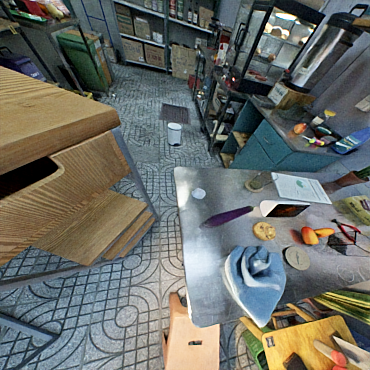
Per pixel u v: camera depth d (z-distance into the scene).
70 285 0.767
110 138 0.259
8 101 0.185
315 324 0.507
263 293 0.321
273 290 0.327
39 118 0.179
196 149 1.766
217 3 2.507
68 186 0.237
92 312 0.725
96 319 0.714
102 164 0.275
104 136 0.243
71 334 0.667
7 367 0.579
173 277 0.896
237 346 0.770
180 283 0.885
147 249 0.959
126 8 2.347
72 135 0.199
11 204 0.180
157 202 1.193
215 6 2.543
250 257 0.349
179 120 2.097
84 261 0.486
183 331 0.569
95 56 1.757
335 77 0.849
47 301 0.713
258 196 0.512
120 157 0.312
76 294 0.752
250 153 1.070
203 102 2.170
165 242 1.013
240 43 1.002
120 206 0.633
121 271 0.855
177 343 0.545
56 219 0.256
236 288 0.292
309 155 0.763
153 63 3.020
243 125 1.336
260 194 0.521
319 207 0.551
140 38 2.637
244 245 0.385
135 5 2.297
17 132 0.158
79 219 0.562
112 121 0.243
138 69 3.021
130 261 0.896
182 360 0.522
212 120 1.881
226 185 0.509
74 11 2.446
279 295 0.325
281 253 0.396
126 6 2.343
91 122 0.212
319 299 0.817
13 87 0.206
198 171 0.520
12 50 1.118
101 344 0.669
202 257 0.342
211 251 0.355
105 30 2.688
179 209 0.407
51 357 0.617
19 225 0.204
